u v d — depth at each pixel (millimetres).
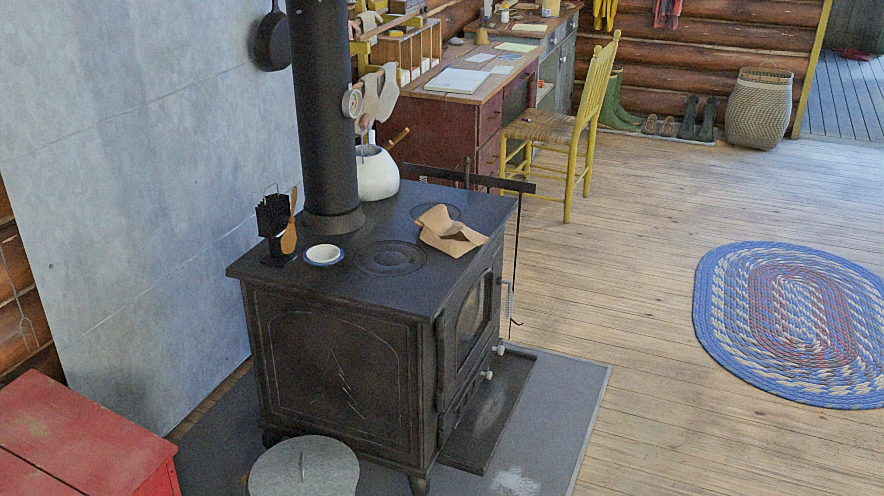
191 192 2233
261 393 2076
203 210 2302
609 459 2323
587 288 3214
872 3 6665
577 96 5274
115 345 2054
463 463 1970
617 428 2446
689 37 4813
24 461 1591
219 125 2297
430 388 1877
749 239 3617
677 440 2398
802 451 2356
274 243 1884
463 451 2025
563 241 3593
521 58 3701
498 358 2391
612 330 2938
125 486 1596
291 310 1879
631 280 3274
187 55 2106
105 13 1809
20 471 1569
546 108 4700
